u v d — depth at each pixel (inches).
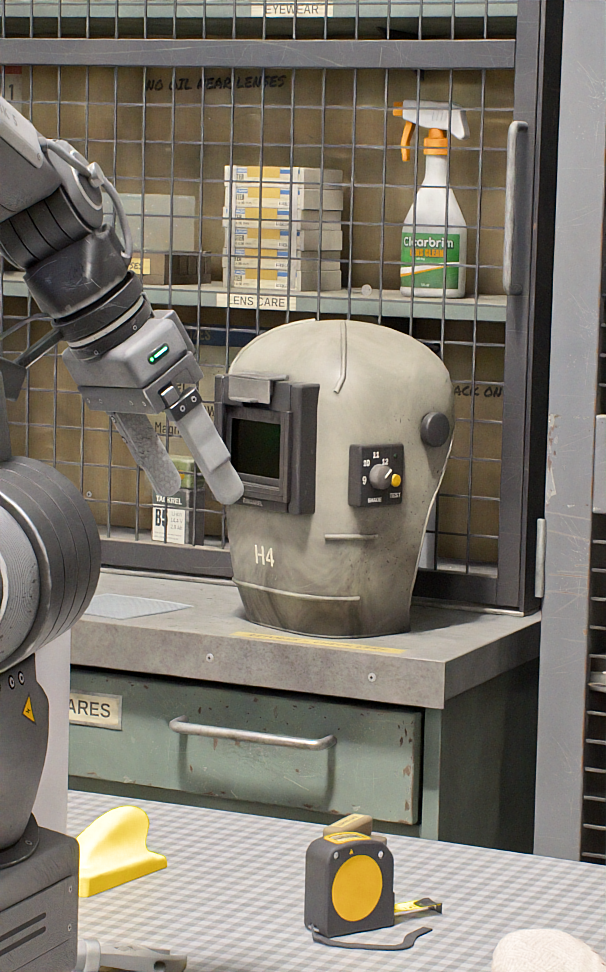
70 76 133.71
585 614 103.89
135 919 81.11
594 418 103.08
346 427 100.24
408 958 77.83
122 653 104.18
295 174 119.41
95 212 66.46
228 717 103.57
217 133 130.18
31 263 66.85
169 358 66.81
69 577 55.91
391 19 114.52
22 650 55.14
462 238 116.41
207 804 105.27
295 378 101.24
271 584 103.09
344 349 101.02
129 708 105.60
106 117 132.96
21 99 135.11
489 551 125.38
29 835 58.58
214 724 103.88
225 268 121.92
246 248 121.18
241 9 116.59
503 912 83.19
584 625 103.95
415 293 116.89
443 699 98.00
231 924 80.84
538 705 105.15
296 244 119.68
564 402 103.56
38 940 57.78
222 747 103.80
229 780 103.78
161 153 131.70
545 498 104.29
